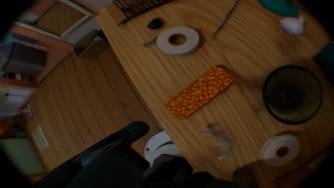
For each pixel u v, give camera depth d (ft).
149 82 0.961
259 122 0.742
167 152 2.956
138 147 3.656
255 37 0.789
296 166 0.605
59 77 4.940
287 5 0.637
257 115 0.751
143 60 0.993
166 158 2.892
